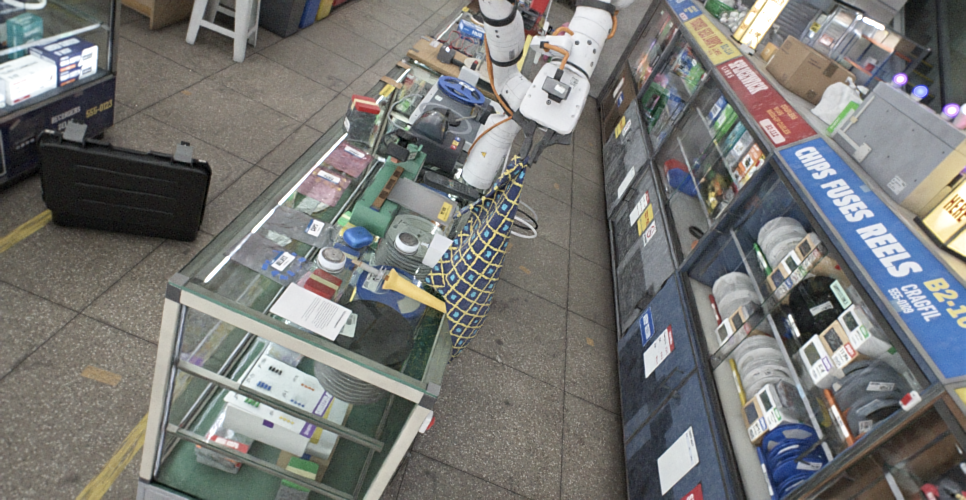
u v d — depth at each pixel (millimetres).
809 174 2072
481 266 1049
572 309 3133
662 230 3066
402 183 1378
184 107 2991
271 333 984
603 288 3444
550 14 9199
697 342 2235
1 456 1485
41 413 1603
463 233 1141
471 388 2374
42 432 1568
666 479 2003
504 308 2878
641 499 2100
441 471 2017
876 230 1692
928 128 1829
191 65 3333
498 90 1529
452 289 1076
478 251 1040
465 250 1061
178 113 2929
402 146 1221
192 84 3187
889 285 1505
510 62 1402
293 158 3069
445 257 1172
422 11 6210
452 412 2236
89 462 1563
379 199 1284
